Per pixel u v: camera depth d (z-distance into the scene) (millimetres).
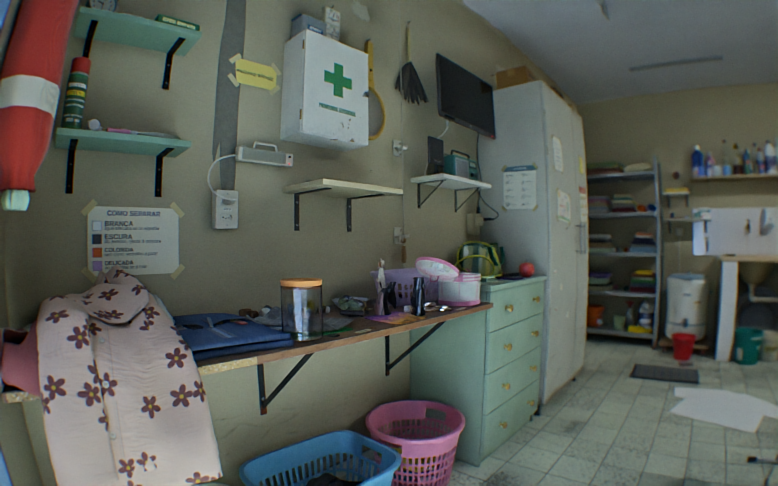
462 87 1918
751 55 2116
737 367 2282
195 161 1122
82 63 772
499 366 1626
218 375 1173
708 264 3055
